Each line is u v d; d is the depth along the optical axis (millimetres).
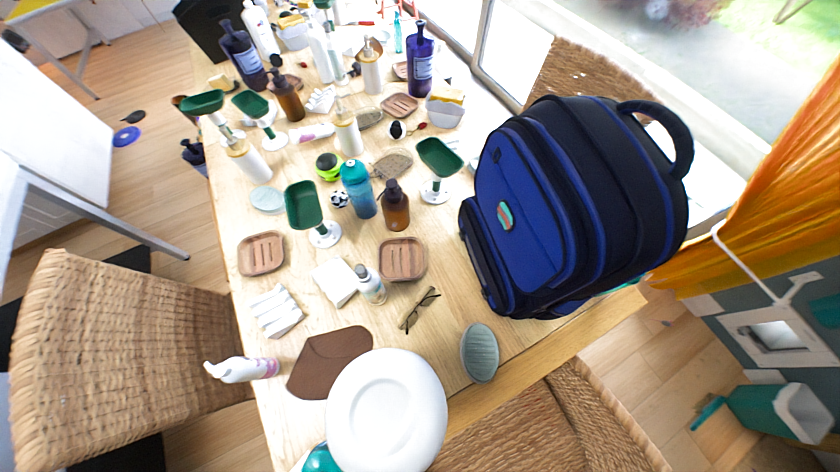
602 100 334
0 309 1111
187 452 1074
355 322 611
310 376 556
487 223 522
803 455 1009
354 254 687
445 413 289
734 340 1206
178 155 1848
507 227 417
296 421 523
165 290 704
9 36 2069
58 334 454
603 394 619
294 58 1099
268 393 545
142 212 1628
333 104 955
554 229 317
